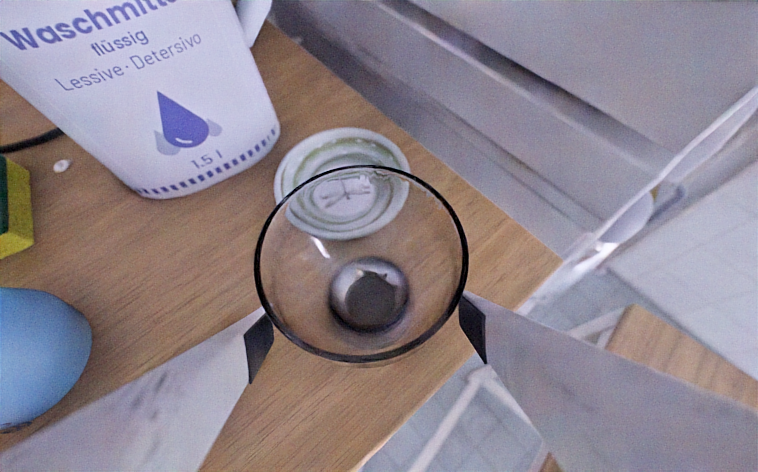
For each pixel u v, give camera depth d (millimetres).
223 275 223
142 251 235
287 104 302
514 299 208
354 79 442
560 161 262
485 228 233
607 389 62
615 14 178
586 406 61
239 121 229
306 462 171
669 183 506
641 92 190
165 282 222
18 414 159
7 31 139
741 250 789
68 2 140
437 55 298
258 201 251
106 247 237
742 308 868
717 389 286
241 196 254
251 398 186
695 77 168
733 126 246
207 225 243
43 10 138
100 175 270
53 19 141
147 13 157
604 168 236
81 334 184
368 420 179
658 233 928
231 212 248
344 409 182
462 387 987
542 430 77
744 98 159
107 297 219
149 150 209
